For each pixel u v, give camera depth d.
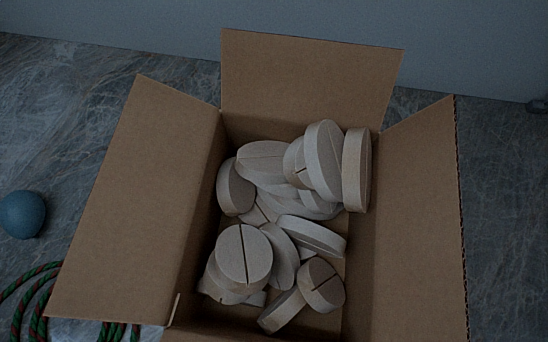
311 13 0.508
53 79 0.640
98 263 0.305
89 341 0.465
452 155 0.296
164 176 0.360
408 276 0.302
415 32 0.508
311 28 0.536
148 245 0.334
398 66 0.363
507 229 0.526
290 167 0.376
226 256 0.388
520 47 0.501
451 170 0.292
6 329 0.471
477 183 0.556
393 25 0.503
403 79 0.611
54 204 0.542
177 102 0.389
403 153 0.358
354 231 0.474
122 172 0.336
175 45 0.632
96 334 0.468
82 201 0.544
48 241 0.519
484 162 0.570
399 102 0.618
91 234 0.307
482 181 0.557
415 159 0.339
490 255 0.510
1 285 0.494
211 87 0.632
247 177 0.425
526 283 0.494
